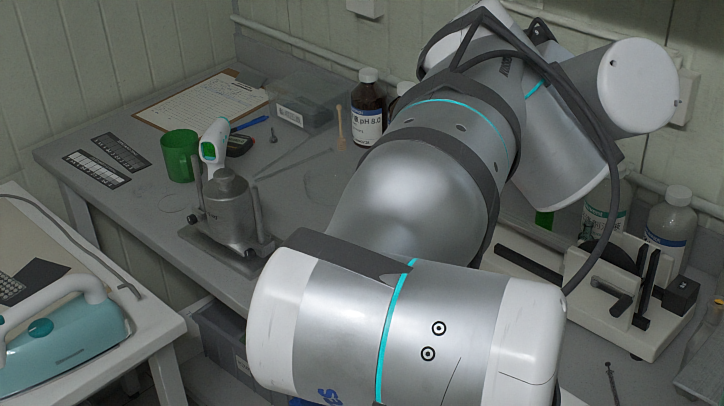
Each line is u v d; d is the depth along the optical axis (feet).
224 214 4.622
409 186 1.725
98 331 4.334
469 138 1.888
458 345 1.406
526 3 4.748
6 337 4.477
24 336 4.200
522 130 2.224
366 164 1.811
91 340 4.317
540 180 2.554
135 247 7.142
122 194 5.413
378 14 5.600
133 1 6.152
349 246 1.575
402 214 1.705
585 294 4.056
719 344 3.195
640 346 3.946
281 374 1.531
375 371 1.449
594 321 4.096
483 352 1.393
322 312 1.482
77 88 6.095
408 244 1.676
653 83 2.561
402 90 5.309
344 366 1.467
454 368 1.402
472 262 1.922
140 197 5.376
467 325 1.416
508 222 4.499
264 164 5.659
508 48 2.366
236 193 4.613
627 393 3.857
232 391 6.867
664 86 2.577
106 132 6.112
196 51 6.784
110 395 7.588
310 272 1.530
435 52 2.398
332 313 1.477
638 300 4.030
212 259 4.810
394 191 1.723
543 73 2.470
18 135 5.888
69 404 4.227
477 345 1.398
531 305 1.429
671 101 2.588
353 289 1.491
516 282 1.497
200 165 5.515
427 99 2.038
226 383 6.944
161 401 5.042
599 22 4.455
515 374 1.374
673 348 4.086
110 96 6.338
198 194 4.905
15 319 4.045
